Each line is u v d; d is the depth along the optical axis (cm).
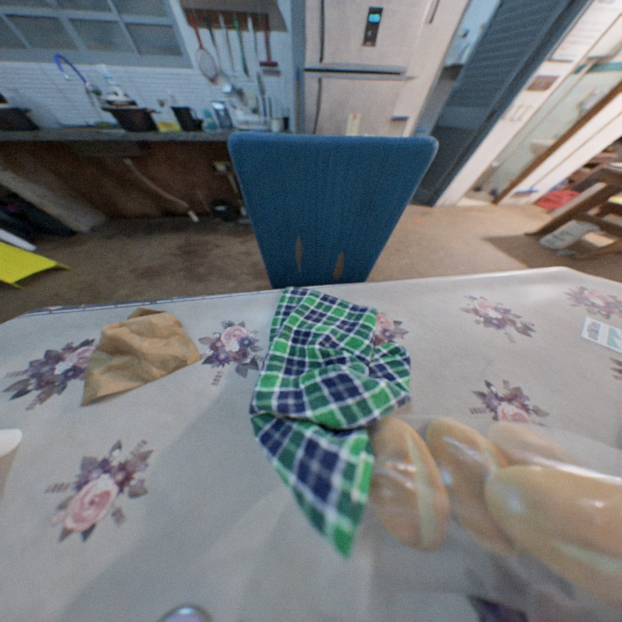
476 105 188.5
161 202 211.1
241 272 161.4
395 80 106.9
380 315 40.9
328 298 42.7
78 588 17.8
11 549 19.2
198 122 134.6
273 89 139.3
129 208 213.1
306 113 115.9
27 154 156.4
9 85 123.3
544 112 245.7
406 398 25.0
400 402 24.5
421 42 123.3
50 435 25.6
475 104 188.9
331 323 38.2
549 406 29.2
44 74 121.0
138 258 172.4
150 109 119.3
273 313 40.7
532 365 33.7
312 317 39.4
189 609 16.9
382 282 46.5
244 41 118.6
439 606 17.5
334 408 22.1
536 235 216.0
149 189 196.1
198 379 31.0
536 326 39.6
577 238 181.0
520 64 152.2
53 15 104.9
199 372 31.8
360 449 17.9
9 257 130.5
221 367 32.5
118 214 218.3
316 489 15.7
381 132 129.9
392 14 86.5
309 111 115.1
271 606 17.3
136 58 121.1
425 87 148.5
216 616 17.0
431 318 40.6
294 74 125.4
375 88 108.7
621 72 189.7
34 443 25.0
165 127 130.6
